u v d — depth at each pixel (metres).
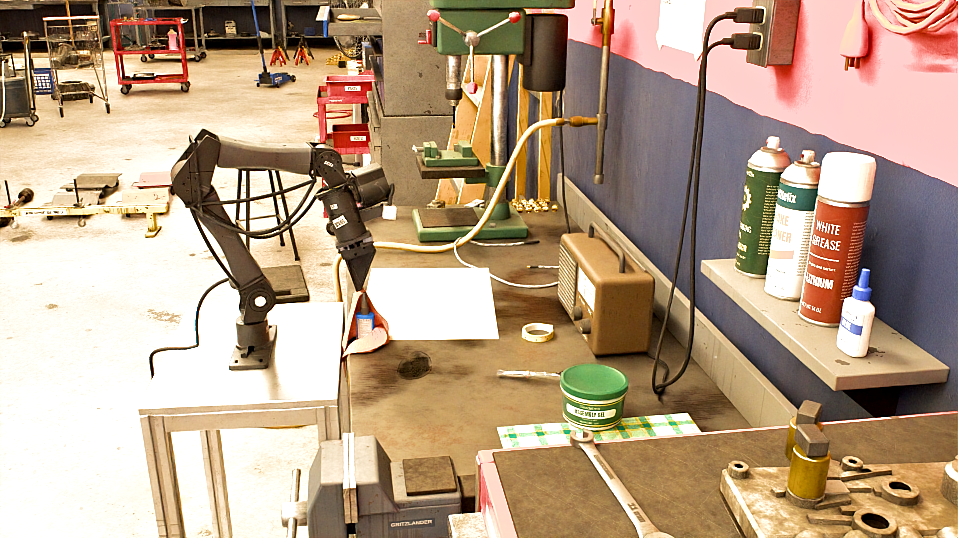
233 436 3.052
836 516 0.611
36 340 3.778
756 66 1.441
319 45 15.533
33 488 2.740
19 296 4.253
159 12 14.916
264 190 6.166
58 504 2.663
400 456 1.347
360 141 5.085
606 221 2.231
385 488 1.045
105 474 2.820
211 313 1.860
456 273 2.112
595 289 1.628
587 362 1.662
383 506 1.043
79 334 3.842
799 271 1.170
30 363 3.567
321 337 1.751
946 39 0.978
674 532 0.633
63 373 3.487
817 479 0.617
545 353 1.697
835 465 0.681
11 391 3.339
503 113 2.325
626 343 1.667
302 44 13.060
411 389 1.553
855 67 1.134
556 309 1.906
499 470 0.708
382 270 2.126
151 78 10.239
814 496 0.622
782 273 1.180
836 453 0.735
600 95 2.142
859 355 1.019
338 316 1.852
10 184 6.271
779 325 1.110
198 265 4.696
